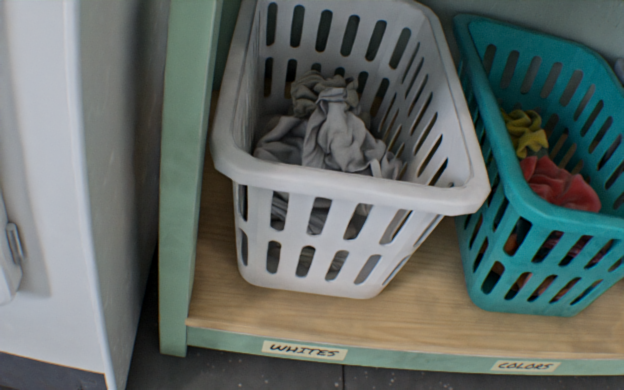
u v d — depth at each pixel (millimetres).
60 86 396
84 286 558
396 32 1058
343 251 923
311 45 1077
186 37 512
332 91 906
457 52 1218
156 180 889
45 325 614
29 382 729
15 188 467
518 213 708
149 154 779
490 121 810
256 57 999
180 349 872
